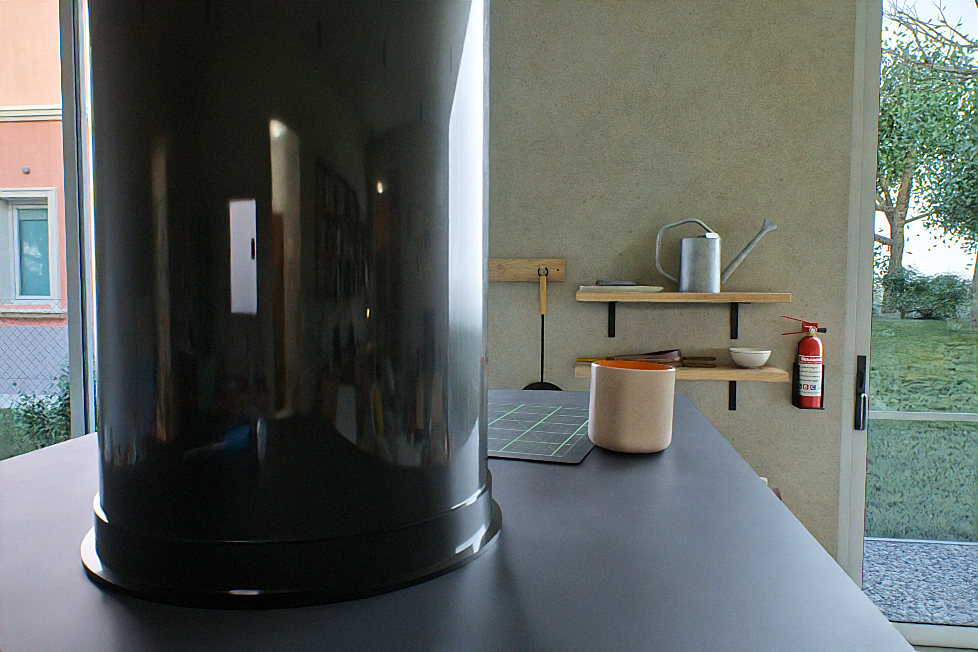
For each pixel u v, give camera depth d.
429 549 0.396
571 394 1.037
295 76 0.349
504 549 0.434
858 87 2.698
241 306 0.353
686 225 2.803
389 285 0.374
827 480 2.785
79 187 3.193
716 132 2.768
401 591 0.374
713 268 2.612
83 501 0.524
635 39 2.789
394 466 0.381
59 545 0.437
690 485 0.573
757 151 2.751
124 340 0.375
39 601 0.360
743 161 2.760
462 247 0.414
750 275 2.781
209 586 0.359
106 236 0.382
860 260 2.752
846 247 2.727
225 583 0.358
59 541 0.443
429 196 0.388
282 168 0.351
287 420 0.358
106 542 0.392
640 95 2.799
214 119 0.348
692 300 2.573
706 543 0.445
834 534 2.793
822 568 0.407
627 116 2.810
